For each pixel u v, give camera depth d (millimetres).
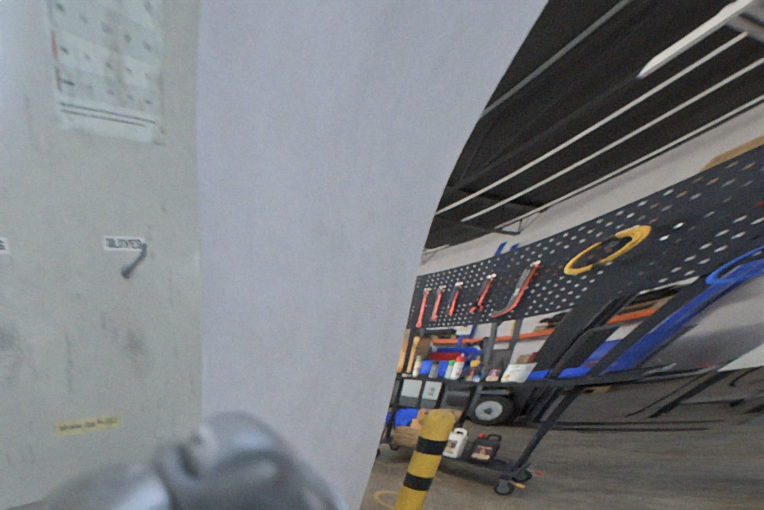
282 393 822
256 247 605
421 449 1072
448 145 673
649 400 3966
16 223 406
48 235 430
